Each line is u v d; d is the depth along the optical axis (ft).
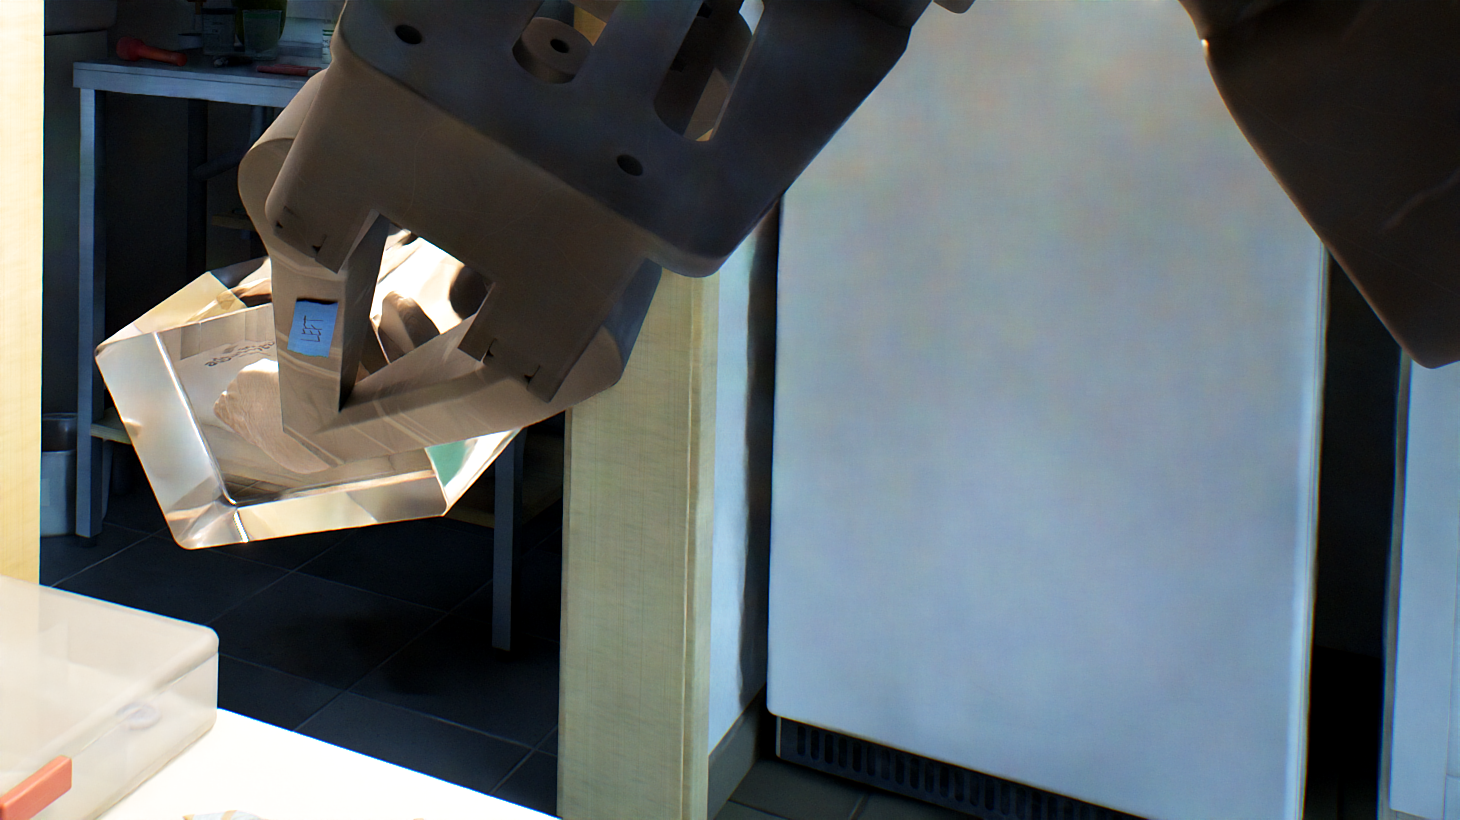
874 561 6.714
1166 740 6.207
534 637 8.427
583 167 0.501
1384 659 6.988
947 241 6.508
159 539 9.598
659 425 6.492
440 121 0.499
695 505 6.451
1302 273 5.908
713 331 6.508
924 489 6.600
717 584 6.819
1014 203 6.377
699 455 6.438
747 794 7.017
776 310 7.352
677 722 6.515
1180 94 6.073
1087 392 6.280
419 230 0.520
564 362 0.523
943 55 6.481
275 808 2.311
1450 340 0.596
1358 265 0.595
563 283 0.509
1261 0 0.596
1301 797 6.472
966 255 6.475
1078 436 6.304
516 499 8.094
